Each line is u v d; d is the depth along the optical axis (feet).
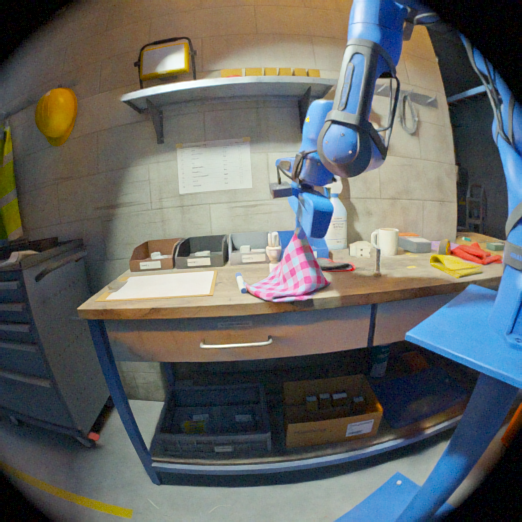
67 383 3.003
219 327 2.198
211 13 3.014
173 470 2.707
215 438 2.746
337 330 2.221
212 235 3.835
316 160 1.742
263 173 3.712
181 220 3.857
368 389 3.272
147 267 3.140
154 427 3.970
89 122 3.437
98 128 3.473
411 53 3.121
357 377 3.528
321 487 2.702
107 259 3.978
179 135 3.558
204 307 2.078
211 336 2.218
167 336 2.217
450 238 3.943
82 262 3.815
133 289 2.490
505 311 0.950
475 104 9.513
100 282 4.067
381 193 3.775
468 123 10.705
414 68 3.203
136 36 3.076
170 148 3.602
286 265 2.263
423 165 3.649
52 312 2.946
